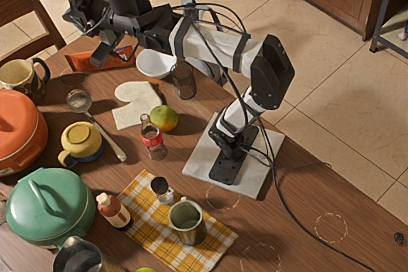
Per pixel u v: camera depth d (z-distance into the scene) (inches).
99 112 54.35
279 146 51.59
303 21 102.44
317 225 47.67
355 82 94.39
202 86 56.16
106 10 37.77
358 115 90.55
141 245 46.55
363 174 84.40
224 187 49.24
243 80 94.64
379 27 92.03
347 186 49.78
